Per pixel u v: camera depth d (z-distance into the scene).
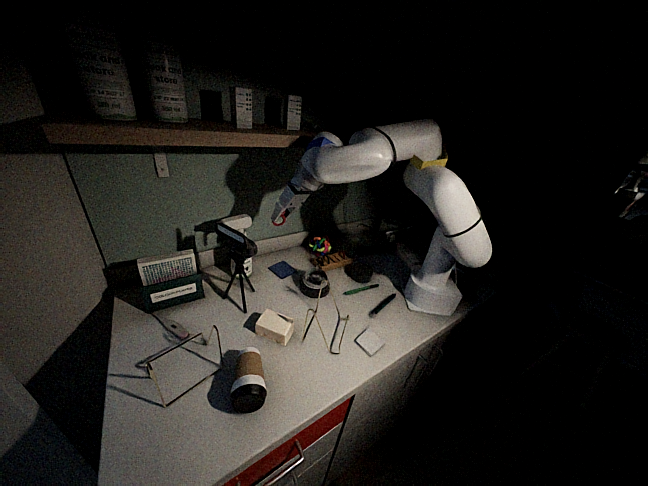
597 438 1.305
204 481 0.367
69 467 0.655
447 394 1.410
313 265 0.877
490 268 1.097
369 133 0.498
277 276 0.800
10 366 0.639
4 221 0.509
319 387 0.508
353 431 0.761
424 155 0.532
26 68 0.435
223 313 0.642
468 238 0.521
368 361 0.574
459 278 0.914
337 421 0.624
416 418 1.278
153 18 0.419
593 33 1.526
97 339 0.730
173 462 0.381
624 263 1.480
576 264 1.625
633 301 1.654
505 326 1.948
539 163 1.932
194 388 0.477
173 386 0.475
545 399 1.458
